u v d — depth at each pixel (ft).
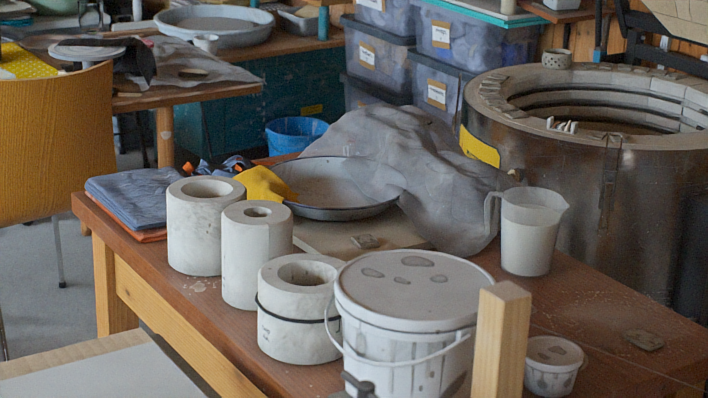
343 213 7.151
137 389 5.215
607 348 5.950
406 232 7.144
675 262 9.273
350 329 5.108
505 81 10.569
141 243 6.988
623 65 11.177
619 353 5.904
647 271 9.255
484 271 5.332
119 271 7.665
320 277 5.897
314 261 5.895
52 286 12.482
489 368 4.382
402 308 4.961
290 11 16.276
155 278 6.662
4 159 9.976
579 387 5.571
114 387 5.224
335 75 15.955
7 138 9.894
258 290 5.730
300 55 15.484
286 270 5.854
